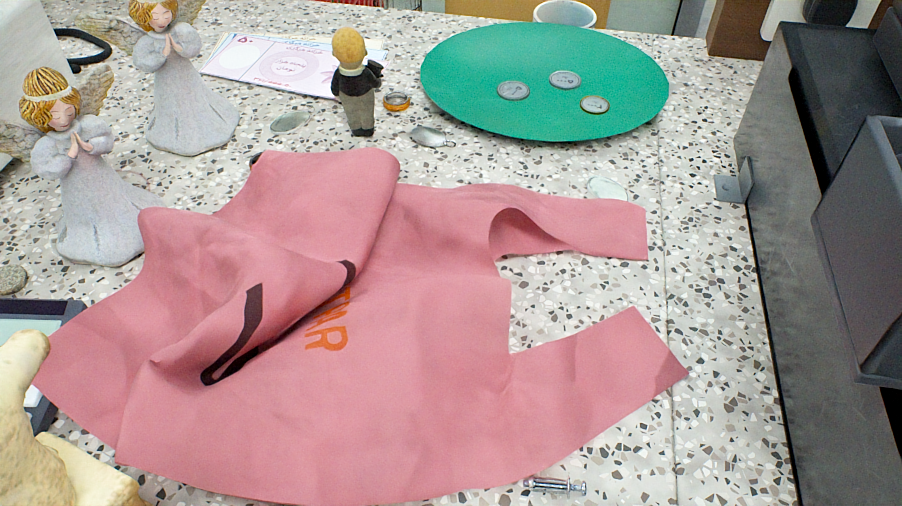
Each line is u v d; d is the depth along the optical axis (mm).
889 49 430
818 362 351
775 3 598
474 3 911
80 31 650
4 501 245
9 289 436
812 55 454
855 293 263
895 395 278
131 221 454
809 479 343
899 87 411
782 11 602
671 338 425
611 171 534
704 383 402
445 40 637
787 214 420
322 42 657
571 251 474
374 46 654
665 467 366
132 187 466
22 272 445
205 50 644
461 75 617
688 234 487
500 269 461
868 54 456
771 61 491
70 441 370
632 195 515
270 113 578
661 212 504
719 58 651
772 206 449
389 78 617
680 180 528
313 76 611
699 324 432
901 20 422
